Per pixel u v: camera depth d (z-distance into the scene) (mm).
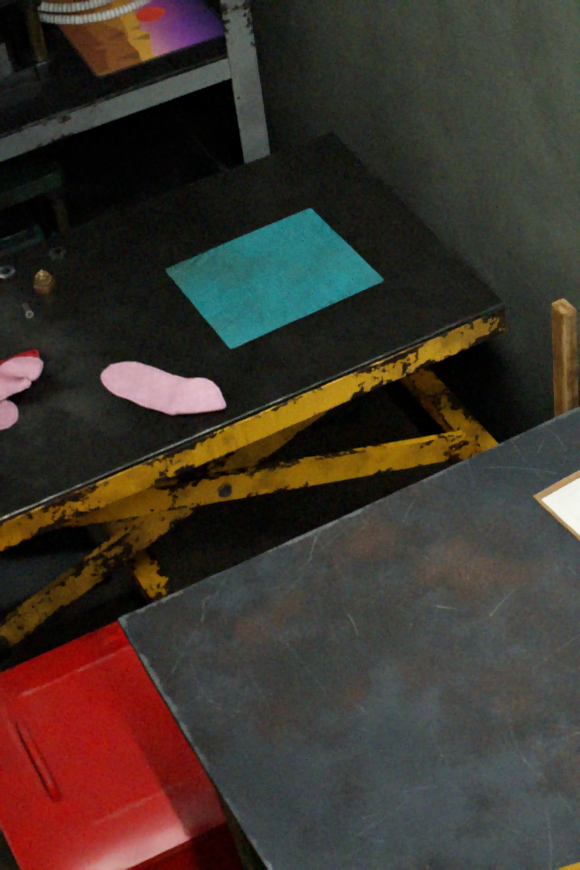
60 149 3104
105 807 1578
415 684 1239
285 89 2785
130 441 1882
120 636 1769
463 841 1122
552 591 1316
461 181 2270
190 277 2132
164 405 1917
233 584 1321
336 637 1277
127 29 2674
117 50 2618
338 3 2428
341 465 2153
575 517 1376
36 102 2499
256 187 2299
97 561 2008
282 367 1988
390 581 1325
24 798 1584
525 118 2027
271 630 1282
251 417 1929
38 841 1542
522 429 2413
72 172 3040
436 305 2083
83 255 2175
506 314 2305
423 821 1136
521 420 2404
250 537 2447
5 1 2422
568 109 1920
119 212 2255
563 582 1324
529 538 1364
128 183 3006
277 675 1244
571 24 1839
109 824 1562
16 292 2111
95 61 2591
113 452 1867
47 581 2142
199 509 2494
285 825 1131
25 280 2131
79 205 2951
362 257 2165
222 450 1928
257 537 2447
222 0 2538
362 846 1117
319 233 2207
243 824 1130
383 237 2200
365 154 2559
